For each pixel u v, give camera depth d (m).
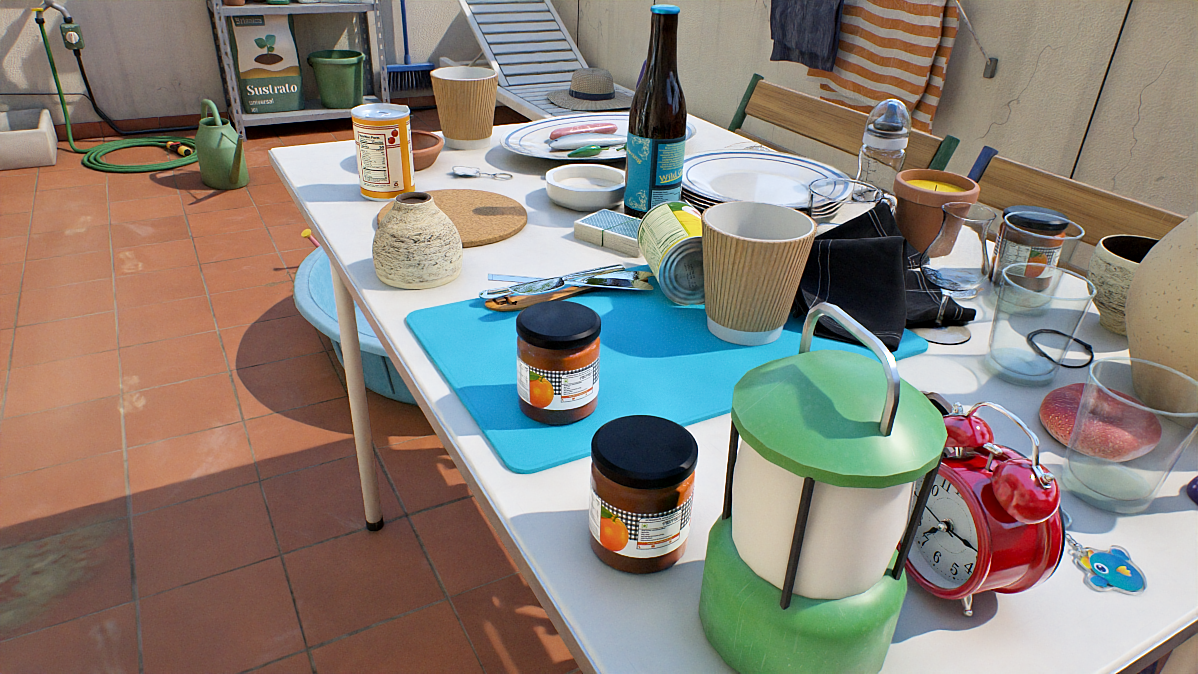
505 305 0.794
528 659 1.326
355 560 1.502
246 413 1.892
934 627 0.476
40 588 1.413
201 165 3.185
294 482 1.686
